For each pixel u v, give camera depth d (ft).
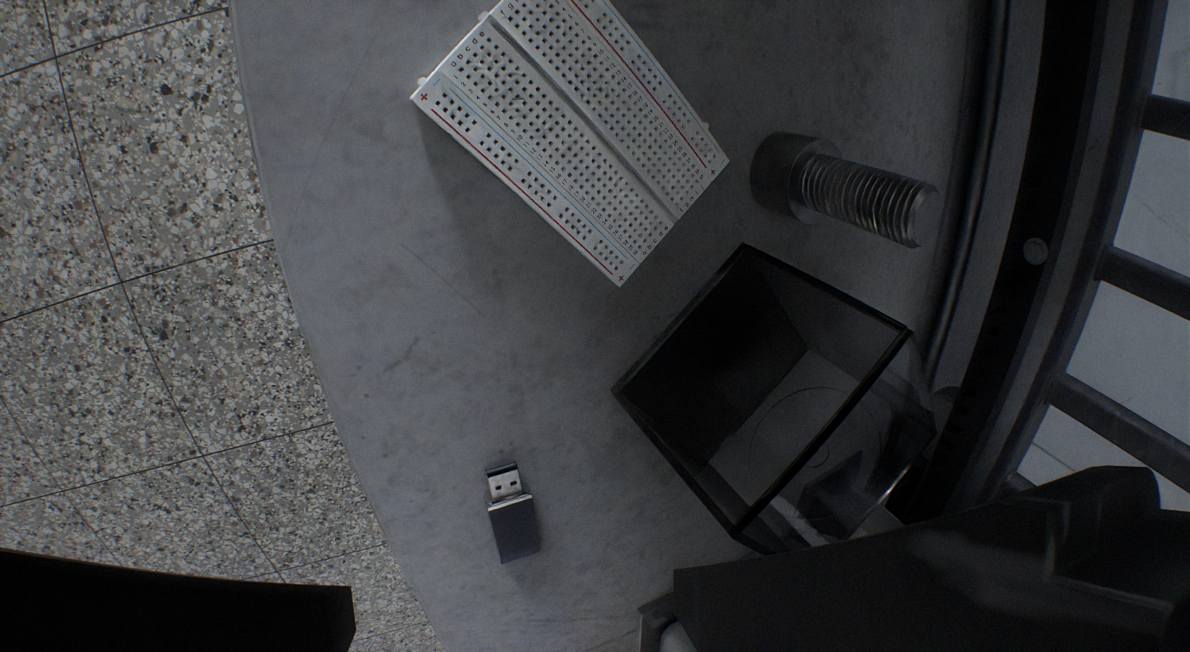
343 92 0.350
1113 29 0.406
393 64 0.357
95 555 1.934
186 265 1.717
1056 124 0.492
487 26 0.348
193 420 1.984
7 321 1.351
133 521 1.994
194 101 1.476
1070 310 0.591
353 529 2.671
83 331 1.566
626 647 0.962
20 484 1.588
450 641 0.707
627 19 0.420
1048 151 0.515
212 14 1.364
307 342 0.428
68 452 1.691
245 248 1.819
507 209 0.458
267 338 2.020
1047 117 0.501
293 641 0.196
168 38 1.319
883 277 0.769
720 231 0.576
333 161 0.371
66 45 1.117
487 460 0.576
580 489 0.666
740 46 0.479
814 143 0.495
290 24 0.306
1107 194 0.496
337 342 0.439
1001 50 0.615
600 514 0.709
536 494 0.635
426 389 0.502
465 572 0.647
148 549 2.093
